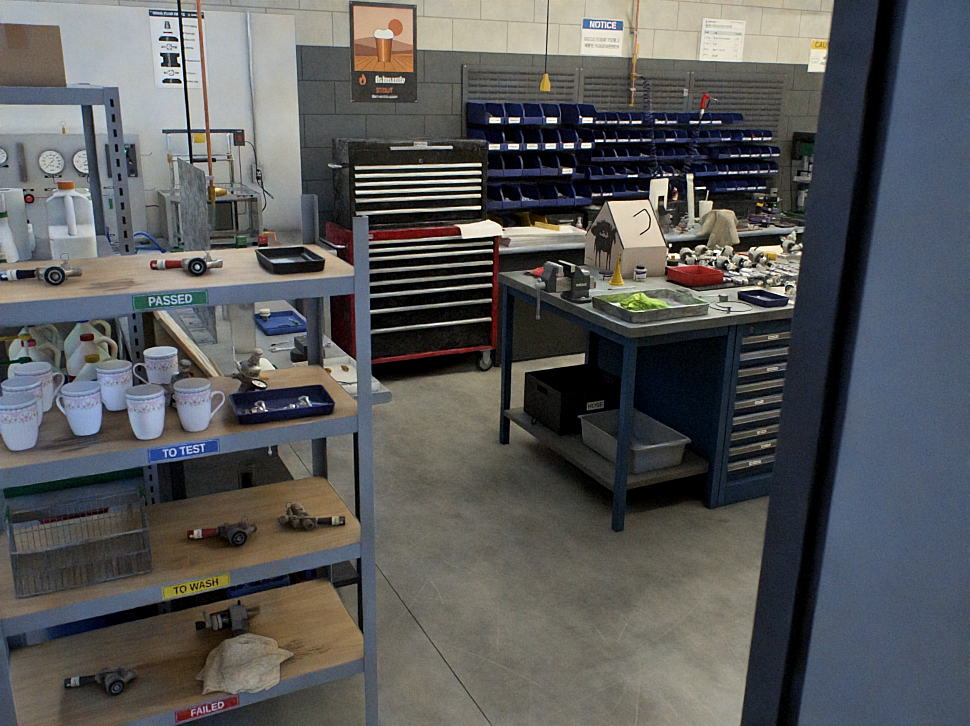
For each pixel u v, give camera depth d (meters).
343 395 2.364
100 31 4.873
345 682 2.801
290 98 5.427
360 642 2.509
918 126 0.796
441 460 4.465
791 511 1.041
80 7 4.799
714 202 7.123
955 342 0.796
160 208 5.067
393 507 3.961
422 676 2.837
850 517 0.918
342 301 5.414
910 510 0.859
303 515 2.413
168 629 2.550
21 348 3.216
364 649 2.429
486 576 3.420
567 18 6.111
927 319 0.815
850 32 0.888
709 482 3.976
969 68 0.750
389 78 5.667
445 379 5.688
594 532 3.775
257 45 5.257
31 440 1.979
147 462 2.018
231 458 3.830
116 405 2.212
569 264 3.802
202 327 3.411
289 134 5.485
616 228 4.343
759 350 3.909
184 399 2.062
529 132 6.075
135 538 2.321
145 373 2.512
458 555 3.569
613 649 2.992
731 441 3.990
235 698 2.294
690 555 3.604
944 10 0.761
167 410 2.232
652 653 2.975
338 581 2.906
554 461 4.480
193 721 2.618
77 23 4.814
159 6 4.971
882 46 0.873
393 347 5.504
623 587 3.364
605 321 3.617
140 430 2.032
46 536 2.331
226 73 5.223
